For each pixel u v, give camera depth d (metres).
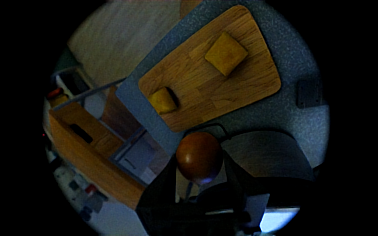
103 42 1.325
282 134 0.307
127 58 1.350
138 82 0.371
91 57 1.481
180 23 0.274
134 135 0.877
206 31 0.253
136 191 0.709
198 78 0.312
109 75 1.545
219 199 0.249
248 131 0.367
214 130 0.401
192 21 0.265
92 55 1.460
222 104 0.328
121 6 1.062
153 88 0.365
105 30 1.240
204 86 0.318
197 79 0.314
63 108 0.671
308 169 0.216
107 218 1.537
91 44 1.380
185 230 0.087
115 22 1.167
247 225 0.086
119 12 1.100
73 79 1.452
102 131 0.751
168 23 1.055
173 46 0.307
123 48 1.300
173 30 0.286
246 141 0.317
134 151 1.707
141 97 0.419
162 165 2.217
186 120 0.390
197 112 0.363
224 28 0.241
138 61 1.332
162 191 0.116
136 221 1.818
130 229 1.691
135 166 1.629
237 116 0.353
